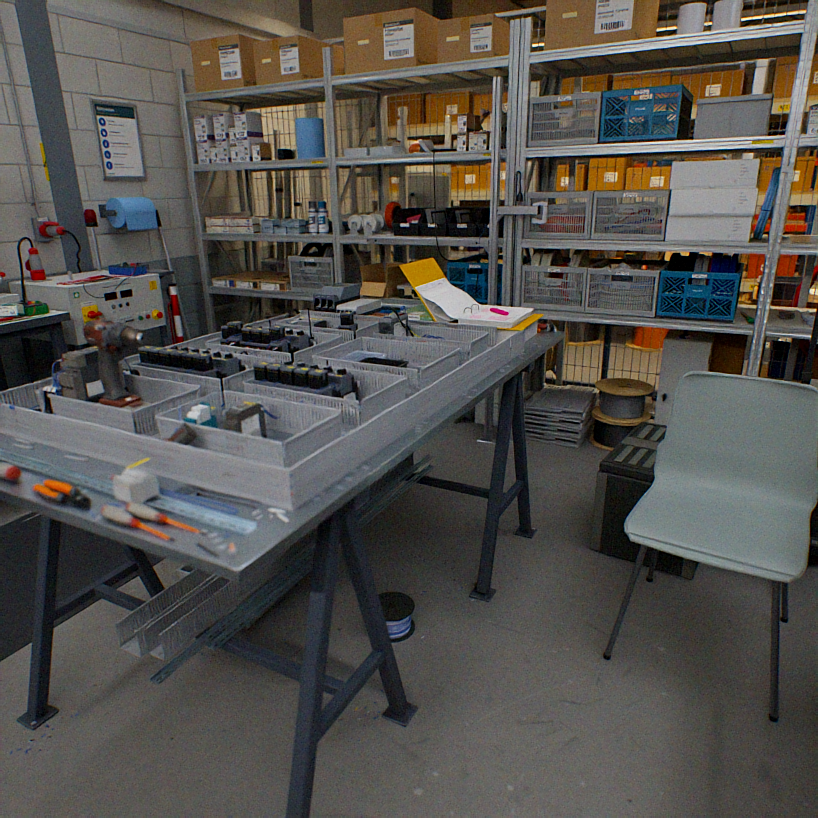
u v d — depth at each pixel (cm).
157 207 430.6
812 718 179.0
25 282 340.1
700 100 282.8
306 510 116.8
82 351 163.8
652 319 318.9
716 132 284.2
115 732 179.2
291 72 375.8
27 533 285.1
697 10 276.0
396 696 175.5
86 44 371.1
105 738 177.3
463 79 374.6
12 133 342.3
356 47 352.3
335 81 362.1
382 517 293.4
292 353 209.9
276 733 177.8
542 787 160.2
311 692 136.4
